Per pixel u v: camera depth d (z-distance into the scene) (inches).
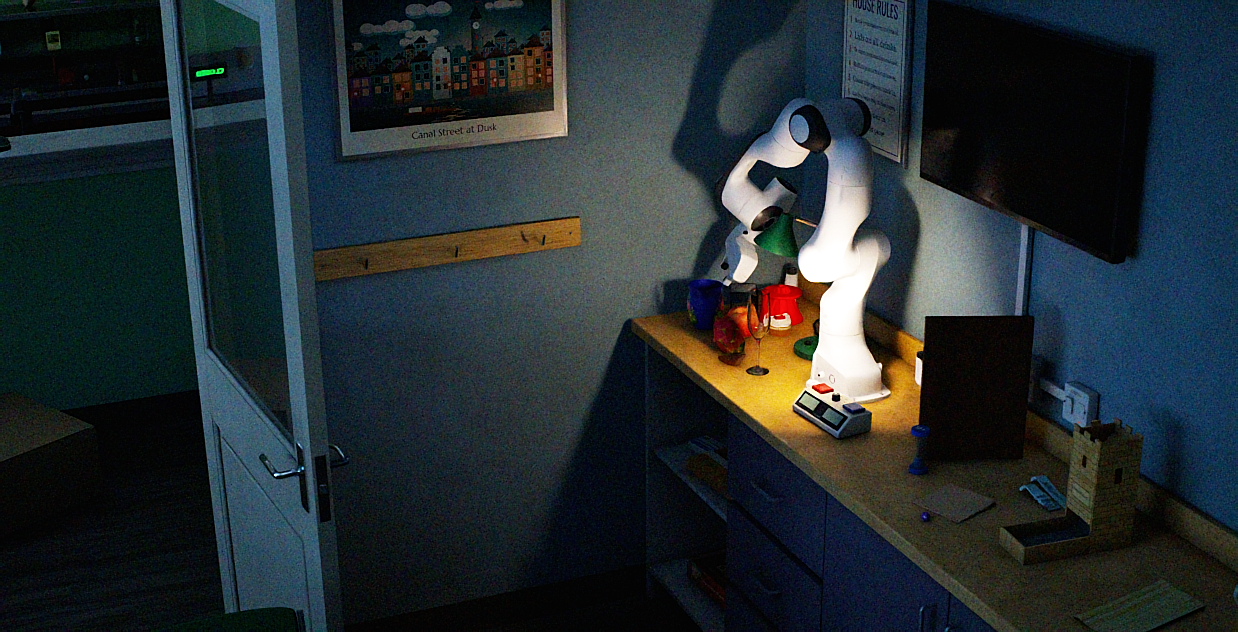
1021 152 138.95
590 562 188.08
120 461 227.84
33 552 202.34
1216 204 121.15
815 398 152.31
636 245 177.05
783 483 151.10
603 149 171.85
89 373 233.19
